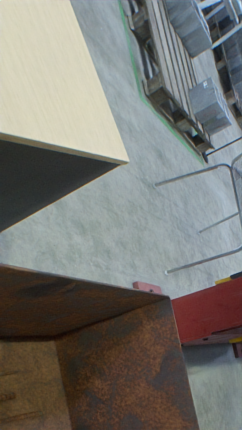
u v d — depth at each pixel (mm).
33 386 969
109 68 1869
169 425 903
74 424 1044
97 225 1429
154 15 2343
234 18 4432
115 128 682
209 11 5338
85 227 1356
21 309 707
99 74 1754
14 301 643
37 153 519
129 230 1646
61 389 1054
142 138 2029
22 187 629
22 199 691
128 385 957
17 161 520
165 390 907
